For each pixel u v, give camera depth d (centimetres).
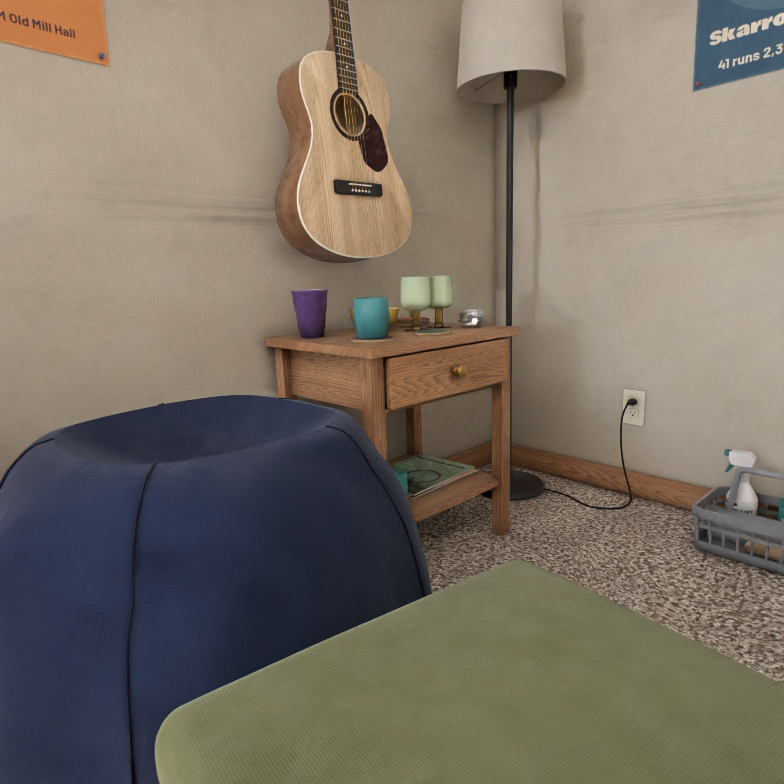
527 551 157.4
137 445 102.4
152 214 130.5
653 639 53.8
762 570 143.8
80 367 124.1
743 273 159.7
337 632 75.9
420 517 142.7
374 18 166.3
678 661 50.7
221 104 138.5
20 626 67.3
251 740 43.8
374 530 84.2
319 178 136.0
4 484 87.2
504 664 50.9
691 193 165.9
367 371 125.4
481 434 225.0
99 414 127.8
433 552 158.7
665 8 163.3
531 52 162.5
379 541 84.2
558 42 166.7
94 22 118.2
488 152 207.8
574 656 51.6
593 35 178.8
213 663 65.8
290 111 137.2
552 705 46.0
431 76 184.3
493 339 157.9
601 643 53.3
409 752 41.9
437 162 190.7
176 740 45.1
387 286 182.0
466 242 205.4
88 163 120.6
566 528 170.4
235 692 49.1
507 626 56.2
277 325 156.2
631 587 138.2
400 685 48.8
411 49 177.2
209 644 65.8
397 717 45.3
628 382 188.2
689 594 134.5
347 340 138.7
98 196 122.6
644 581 140.6
